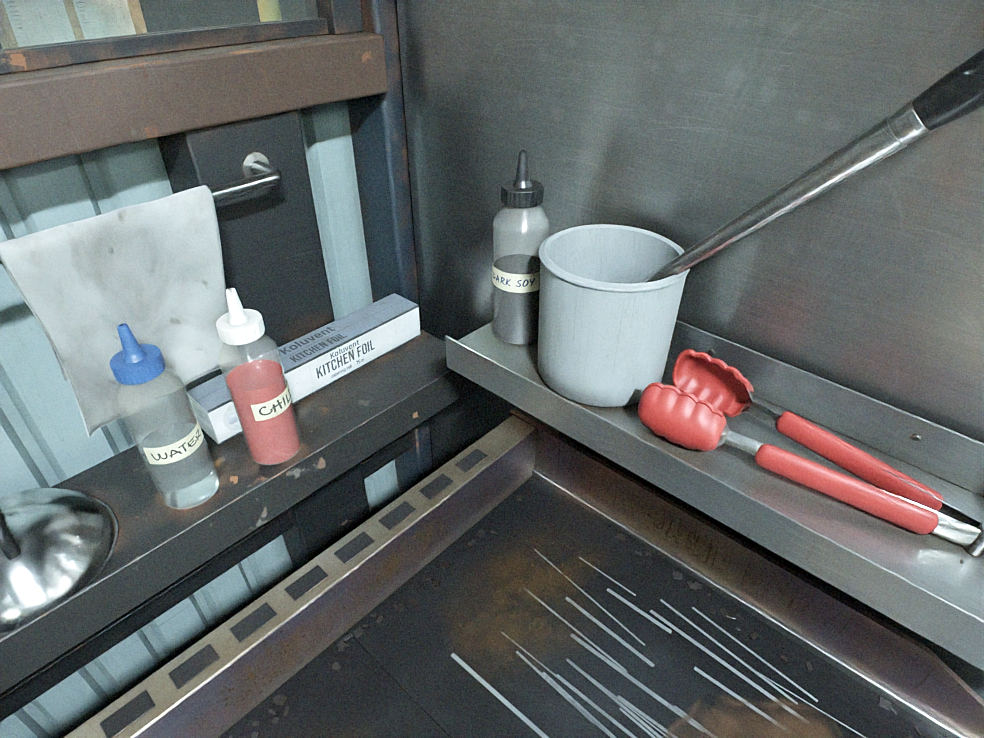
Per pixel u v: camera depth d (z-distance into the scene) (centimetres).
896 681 57.6
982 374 47.8
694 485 52.1
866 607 65.3
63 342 55.0
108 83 53.5
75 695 88.5
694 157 56.6
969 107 33.7
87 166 64.3
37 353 66.9
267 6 75.6
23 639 50.1
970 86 32.9
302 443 71.2
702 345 63.5
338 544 63.6
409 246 93.6
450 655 62.4
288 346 78.4
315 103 69.9
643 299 52.2
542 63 63.3
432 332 100.1
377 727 56.4
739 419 58.8
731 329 62.0
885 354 52.5
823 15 44.6
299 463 67.1
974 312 46.3
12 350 64.8
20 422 69.3
